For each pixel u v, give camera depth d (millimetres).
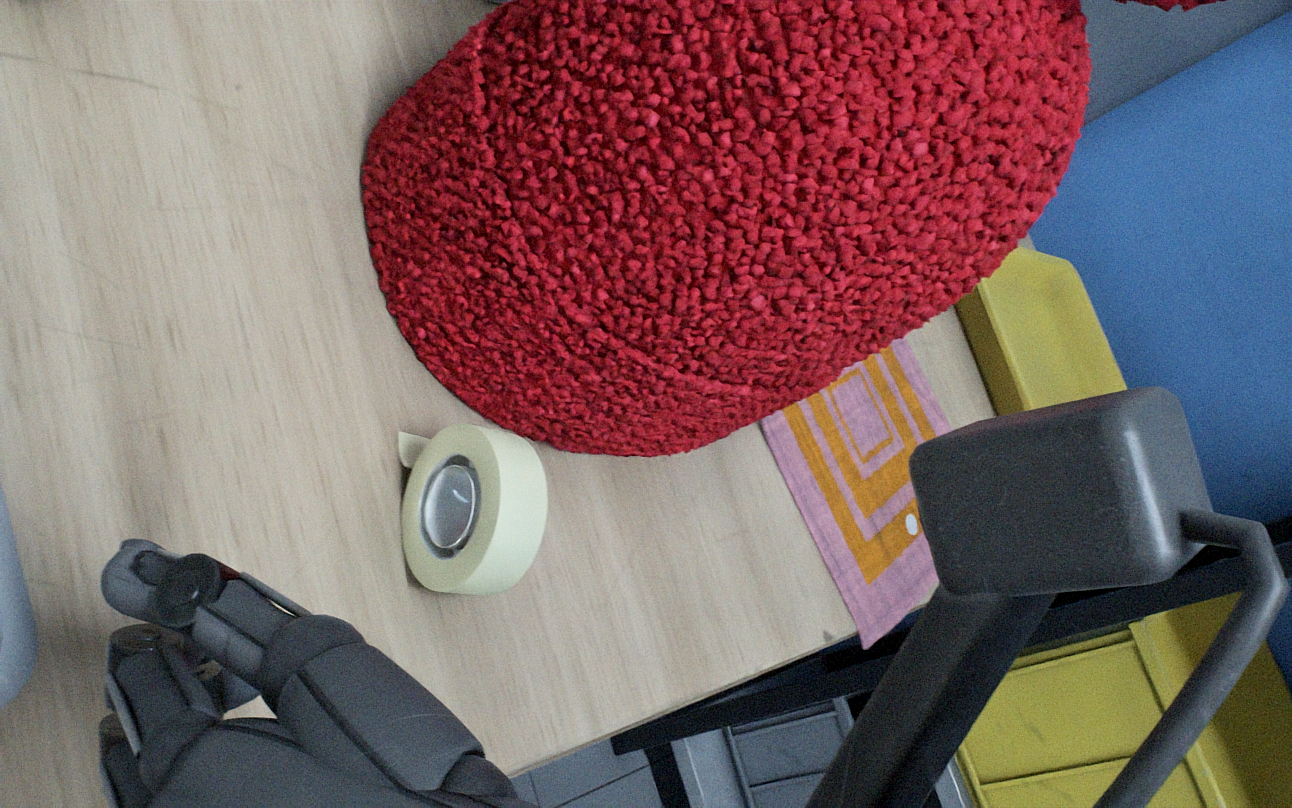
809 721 1500
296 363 378
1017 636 122
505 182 378
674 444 476
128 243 351
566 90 359
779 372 435
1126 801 105
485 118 383
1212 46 1449
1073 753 1208
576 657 413
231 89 405
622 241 358
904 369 697
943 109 335
